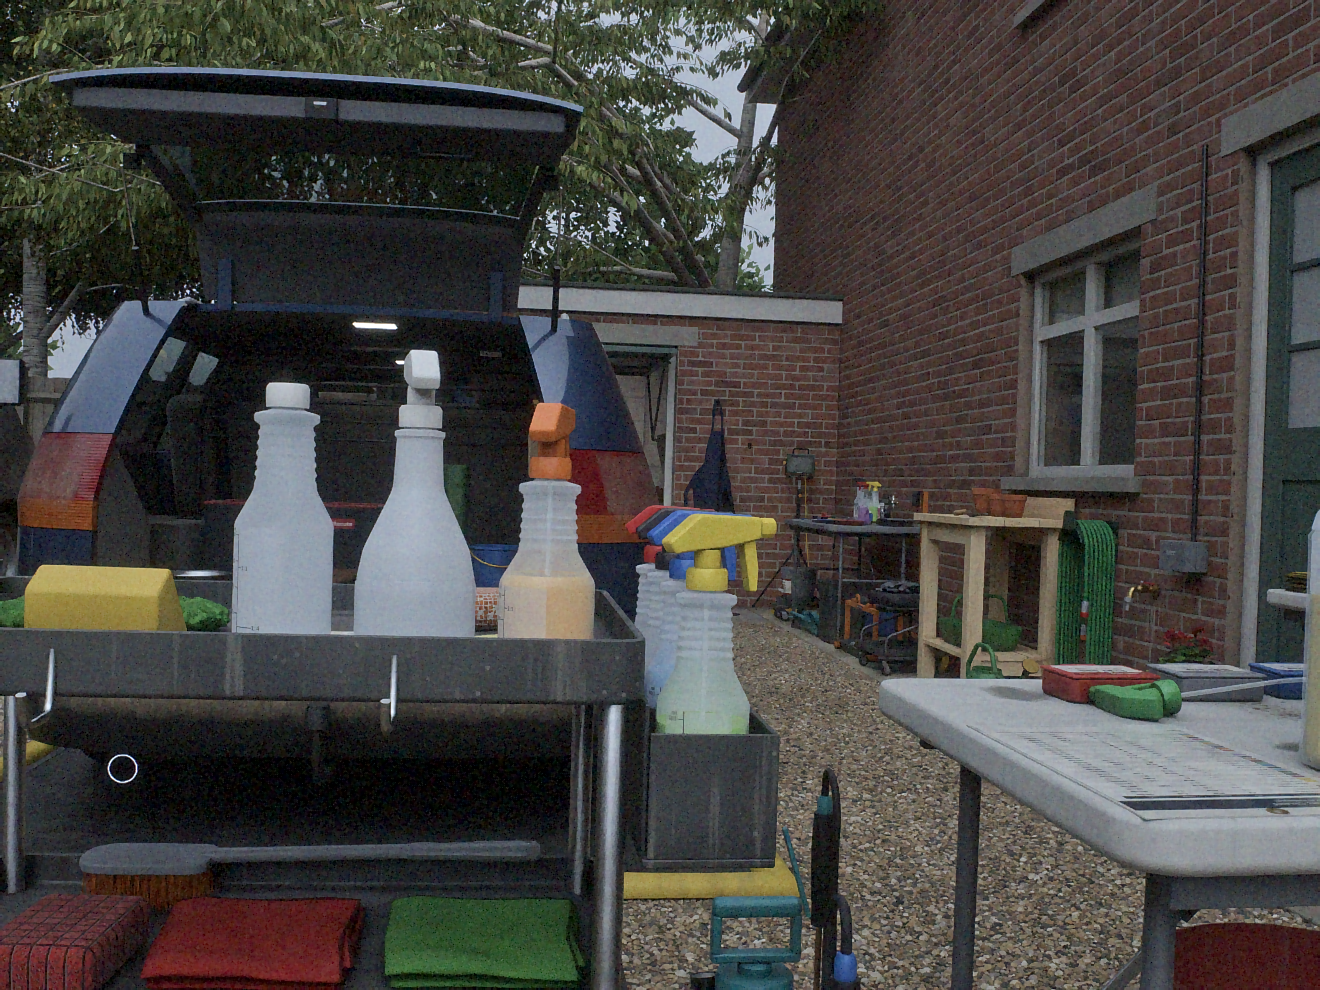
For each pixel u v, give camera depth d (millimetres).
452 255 3387
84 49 13575
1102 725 1140
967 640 5400
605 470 3124
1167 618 4632
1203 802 857
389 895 1342
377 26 10313
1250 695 1298
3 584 1305
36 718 869
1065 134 5629
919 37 7779
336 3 7648
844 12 8828
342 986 1089
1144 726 1140
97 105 2558
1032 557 5877
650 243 38401
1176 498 4596
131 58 7087
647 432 11829
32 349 13059
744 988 1469
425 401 986
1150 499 4785
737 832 965
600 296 9260
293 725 2908
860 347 8966
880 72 8631
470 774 3839
